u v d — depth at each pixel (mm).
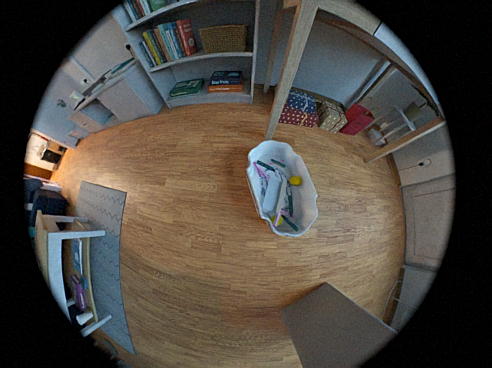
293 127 697
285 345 304
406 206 467
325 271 450
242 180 600
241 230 534
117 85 381
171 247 508
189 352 282
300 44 156
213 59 562
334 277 432
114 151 704
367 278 389
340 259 460
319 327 200
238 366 246
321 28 238
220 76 603
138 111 672
